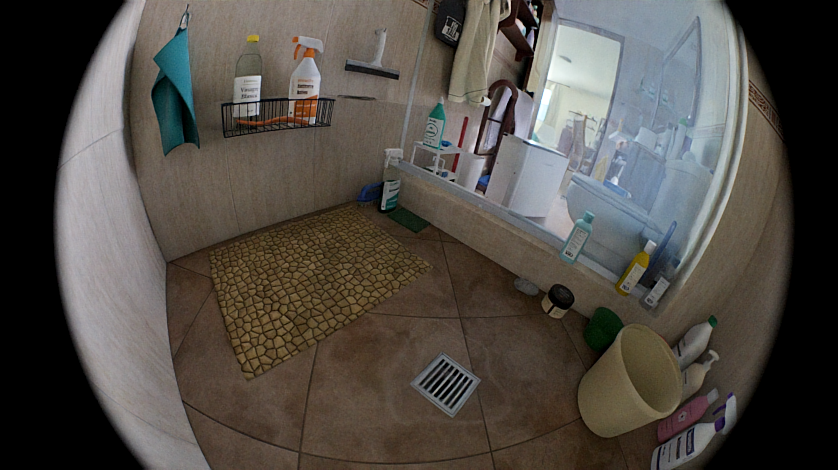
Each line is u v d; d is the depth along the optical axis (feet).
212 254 1.532
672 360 0.764
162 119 0.778
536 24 3.742
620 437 0.699
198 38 0.705
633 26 3.163
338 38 1.726
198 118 1.094
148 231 0.903
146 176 0.827
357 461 0.694
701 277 0.928
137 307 0.471
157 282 0.875
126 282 0.423
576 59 9.603
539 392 1.193
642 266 1.420
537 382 1.269
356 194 3.068
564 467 0.641
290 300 1.479
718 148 1.070
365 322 1.535
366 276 1.915
